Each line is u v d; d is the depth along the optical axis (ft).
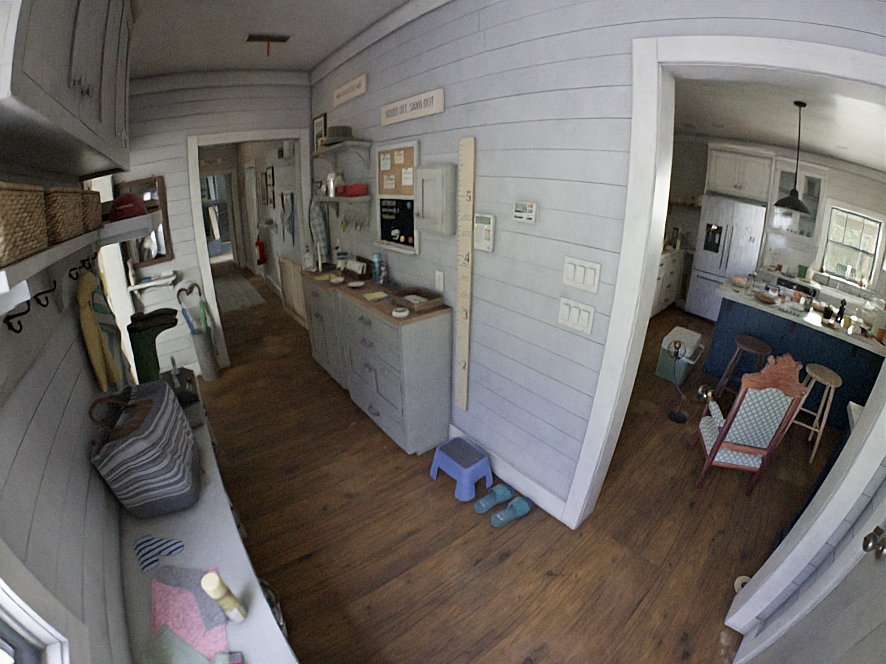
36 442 1.845
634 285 3.917
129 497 3.066
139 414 3.490
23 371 1.833
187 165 7.883
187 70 6.634
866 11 0.985
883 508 1.614
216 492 3.934
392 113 6.520
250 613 2.574
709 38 2.331
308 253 9.421
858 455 2.119
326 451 7.362
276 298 16.861
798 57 1.752
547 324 5.157
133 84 5.899
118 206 3.359
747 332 9.173
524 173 4.744
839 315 6.740
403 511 6.020
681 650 3.294
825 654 1.279
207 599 2.555
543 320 5.196
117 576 2.375
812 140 8.768
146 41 4.325
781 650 2.031
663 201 3.711
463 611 4.295
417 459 7.288
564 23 3.486
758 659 2.364
